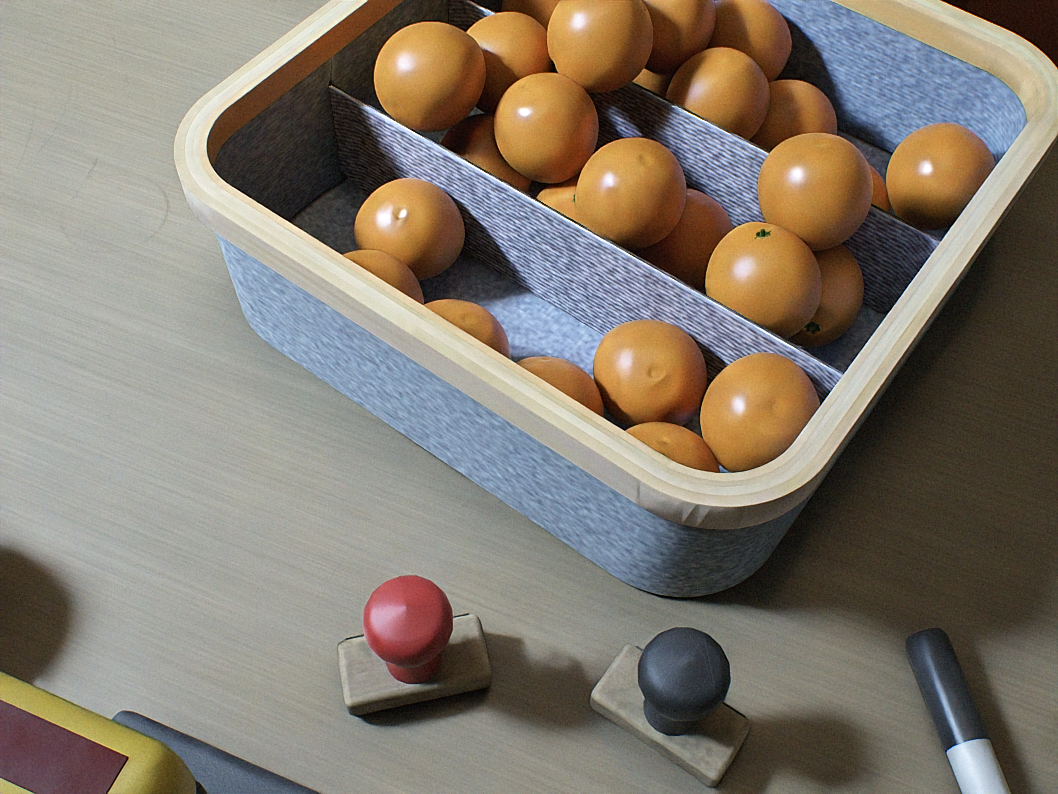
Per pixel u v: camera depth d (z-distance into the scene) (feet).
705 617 1.641
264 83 1.748
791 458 1.402
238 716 1.547
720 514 1.379
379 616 1.406
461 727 1.546
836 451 1.429
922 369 1.887
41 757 0.944
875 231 1.789
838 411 1.441
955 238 1.603
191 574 1.657
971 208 1.634
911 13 1.881
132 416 1.800
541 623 1.630
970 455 1.799
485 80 1.857
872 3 1.912
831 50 2.025
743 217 1.946
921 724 1.564
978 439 1.816
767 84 1.905
